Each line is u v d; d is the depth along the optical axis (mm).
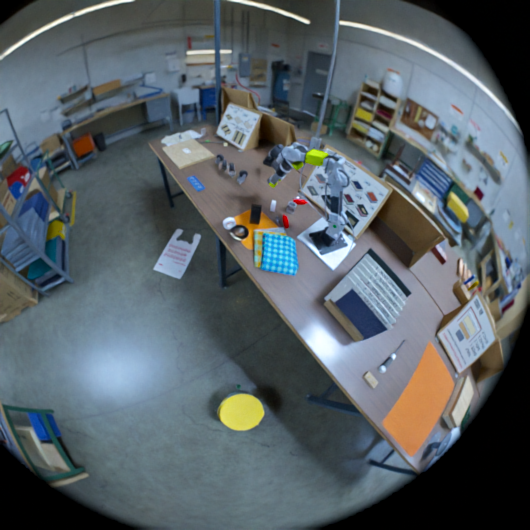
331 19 2311
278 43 3889
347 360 500
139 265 1730
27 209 1215
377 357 479
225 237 872
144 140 3649
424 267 709
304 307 654
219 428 850
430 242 601
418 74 1586
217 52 1203
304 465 541
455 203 1184
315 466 508
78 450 416
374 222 935
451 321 385
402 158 3162
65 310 1344
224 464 622
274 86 4832
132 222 2092
